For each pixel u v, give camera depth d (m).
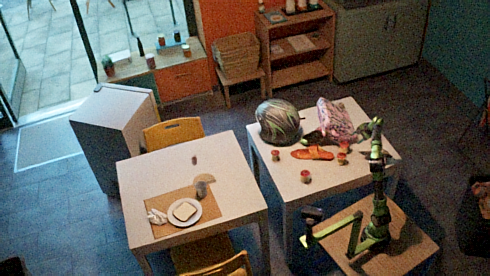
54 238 3.161
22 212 3.370
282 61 4.462
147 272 2.412
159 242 2.251
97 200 3.436
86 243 3.119
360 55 4.097
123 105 2.966
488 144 3.579
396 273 2.167
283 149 2.686
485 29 3.277
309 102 4.180
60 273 2.920
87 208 3.377
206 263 2.458
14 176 3.698
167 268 2.934
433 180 3.339
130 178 2.589
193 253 2.515
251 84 4.461
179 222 2.305
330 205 3.252
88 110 2.958
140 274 2.905
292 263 2.905
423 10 3.977
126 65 4.047
